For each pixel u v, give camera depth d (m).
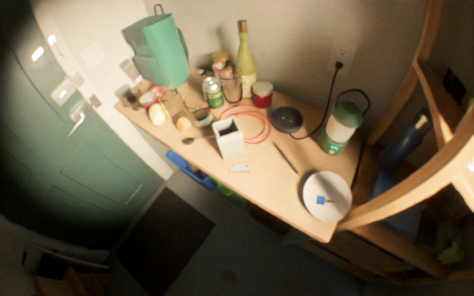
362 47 0.332
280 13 0.404
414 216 0.295
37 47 0.289
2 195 0.285
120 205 1.174
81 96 0.633
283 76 0.602
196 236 1.246
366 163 0.473
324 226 0.387
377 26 0.252
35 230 0.531
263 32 0.495
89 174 0.851
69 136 0.593
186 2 0.526
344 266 0.891
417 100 0.299
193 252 1.182
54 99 0.485
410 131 0.305
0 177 0.273
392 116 0.373
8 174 0.333
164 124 0.647
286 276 1.014
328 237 0.370
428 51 0.154
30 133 0.438
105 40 0.588
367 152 0.492
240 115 0.616
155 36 0.523
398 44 0.241
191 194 1.441
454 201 0.242
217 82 0.546
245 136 0.564
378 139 0.512
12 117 0.306
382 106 0.416
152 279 1.083
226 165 0.518
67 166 0.699
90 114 0.691
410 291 0.350
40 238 0.557
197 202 1.397
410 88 0.271
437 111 0.129
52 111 0.520
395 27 0.212
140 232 1.299
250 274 1.059
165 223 1.324
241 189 0.473
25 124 0.396
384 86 0.366
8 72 0.187
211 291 1.018
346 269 0.876
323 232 0.380
